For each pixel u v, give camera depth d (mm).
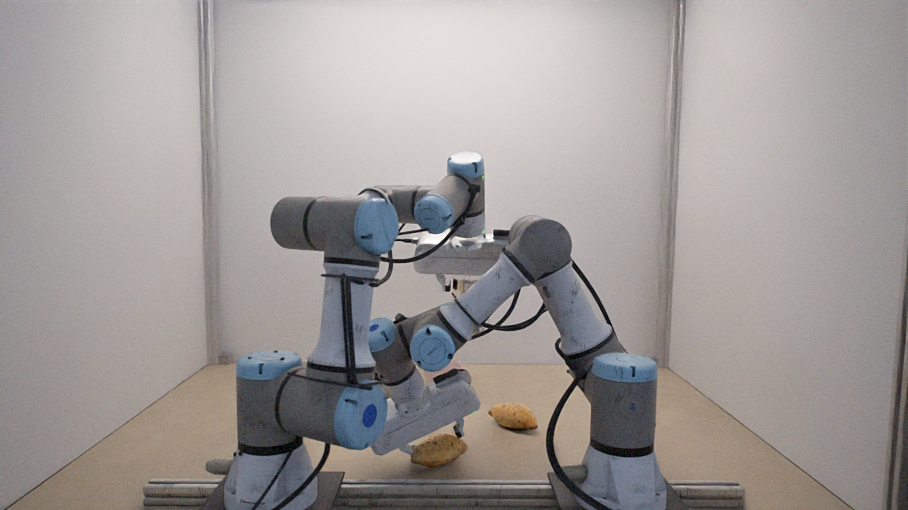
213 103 1736
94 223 1203
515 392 1570
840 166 1040
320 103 1753
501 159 1777
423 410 1082
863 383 978
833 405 1052
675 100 1747
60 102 1093
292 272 1797
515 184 1785
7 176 962
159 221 1479
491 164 1778
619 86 1763
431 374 1487
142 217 1395
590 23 1745
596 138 1776
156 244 1465
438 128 1765
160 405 1442
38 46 1032
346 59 1742
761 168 1298
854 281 1001
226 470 925
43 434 1055
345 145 1765
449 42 1743
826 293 1074
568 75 1758
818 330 1096
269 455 883
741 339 1377
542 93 1761
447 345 898
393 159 1772
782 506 1004
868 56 974
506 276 912
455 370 1095
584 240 1804
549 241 894
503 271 914
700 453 1209
